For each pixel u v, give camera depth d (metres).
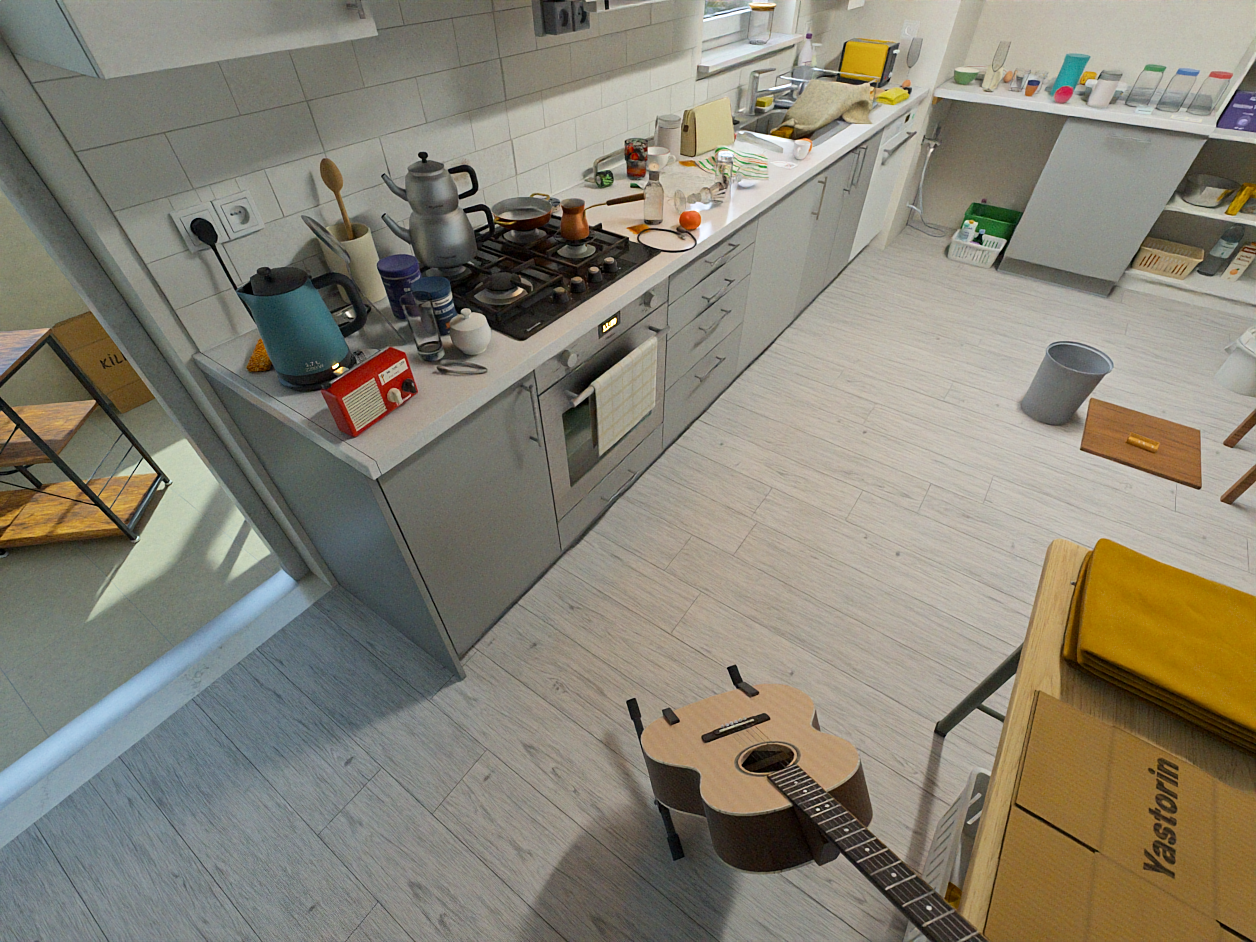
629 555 2.031
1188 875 0.728
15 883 1.348
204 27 0.846
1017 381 2.779
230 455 1.584
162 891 1.339
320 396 1.193
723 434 2.491
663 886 1.352
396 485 1.167
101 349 2.458
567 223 1.593
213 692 1.673
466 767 1.534
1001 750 0.844
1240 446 2.458
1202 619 0.928
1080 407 2.640
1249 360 2.637
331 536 1.566
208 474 2.300
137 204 1.112
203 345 1.304
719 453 2.406
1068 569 1.069
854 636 1.813
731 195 2.012
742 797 0.956
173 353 1.292
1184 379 2.800
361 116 1.382
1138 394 2.712
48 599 1.889
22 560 1.999
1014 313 3.236
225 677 1.705
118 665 1.730
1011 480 2.305
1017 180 3.706
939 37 3.025
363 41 1.319
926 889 0.677
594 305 1.466
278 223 1.328
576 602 1.894
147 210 1.127
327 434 1.109
